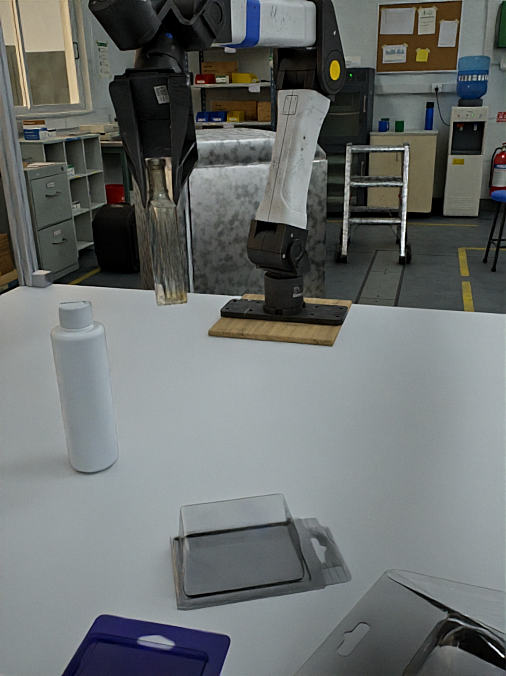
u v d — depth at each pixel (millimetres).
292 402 768
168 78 639
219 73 6205
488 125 5921
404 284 3962
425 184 5768
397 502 579
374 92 6051
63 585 490
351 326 1008
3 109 1133
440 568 499
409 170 5761
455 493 590
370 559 510
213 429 711
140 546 530
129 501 589
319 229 2574
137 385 822
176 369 867
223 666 418
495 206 6149
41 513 575
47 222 4083
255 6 798
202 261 2442
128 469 639
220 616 458
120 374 855
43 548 531
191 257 2438
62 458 661
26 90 4842
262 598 473
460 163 5752
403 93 6012
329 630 444
